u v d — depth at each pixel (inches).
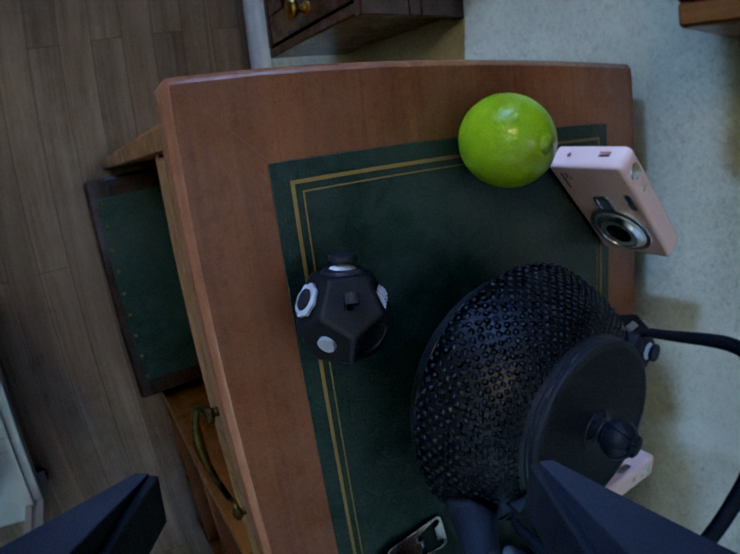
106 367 42.44
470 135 10.92
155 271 35.00
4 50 33.33
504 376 9.94
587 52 17.55
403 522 13.79
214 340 10.15
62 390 40.73
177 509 48.23
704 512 17.67
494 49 21.32
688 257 16.37
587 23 17.15
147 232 34.20
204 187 9.43
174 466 47.32
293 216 10.45
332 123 10.50
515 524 10.19
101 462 43.52
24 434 39.50
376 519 13.25
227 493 14.83
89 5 35.86
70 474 42.15
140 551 3.20
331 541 12.65
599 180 12.93
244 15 42.32
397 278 12.07
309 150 10.36
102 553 2.74
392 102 11.12
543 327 10.22
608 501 3.00
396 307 12.22
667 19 14.59
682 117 15.23
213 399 15.80
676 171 15.96
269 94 9.69
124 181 32.76
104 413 42.99
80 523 2.80
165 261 35.24
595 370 10.16
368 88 10.75
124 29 37.74
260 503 11.36
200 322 10.36
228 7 41.65
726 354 15.87
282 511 11.71
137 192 33.32
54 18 34.72
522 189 13.62
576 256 15.36
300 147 10.25
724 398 16.23
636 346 11.27
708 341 10.18
